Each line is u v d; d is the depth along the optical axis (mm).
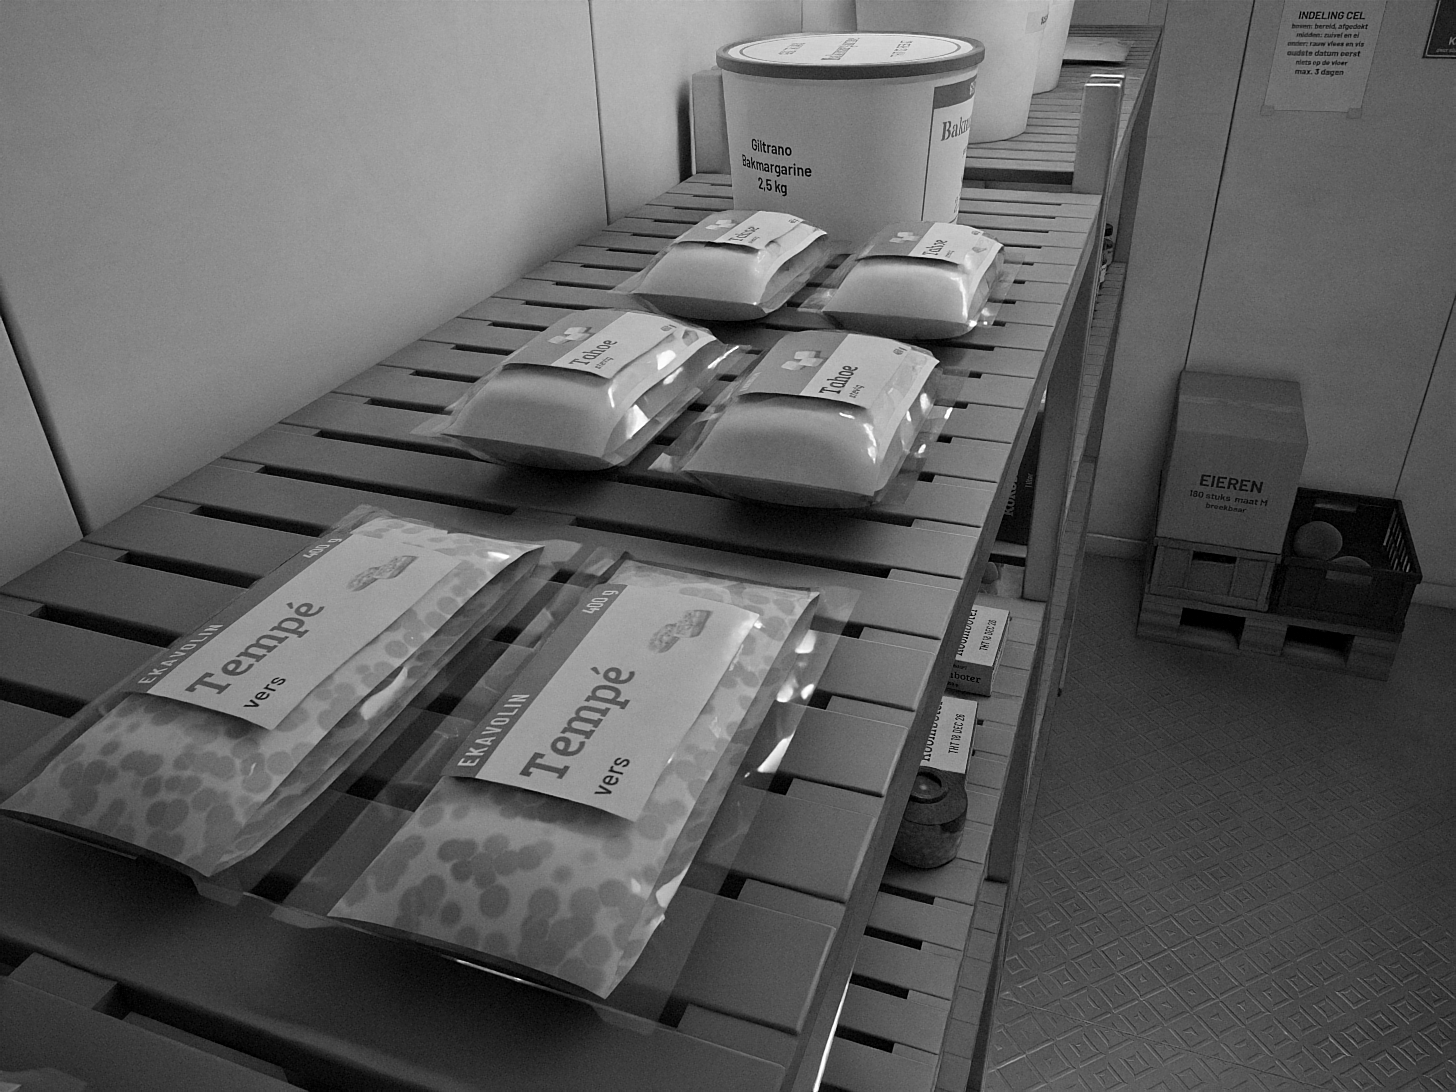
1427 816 2411
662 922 310
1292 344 2892
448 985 295
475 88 767
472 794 314
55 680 415
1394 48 2513
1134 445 3170
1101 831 2402
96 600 462
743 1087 267
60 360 504
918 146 815
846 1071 739
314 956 304
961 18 1107
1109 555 3350
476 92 769
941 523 498
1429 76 2515
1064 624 2649
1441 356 2783
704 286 697
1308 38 2559
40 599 464
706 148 1093
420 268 741
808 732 377
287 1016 288
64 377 507
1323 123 2630
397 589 400
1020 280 788
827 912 313
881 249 686
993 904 1397
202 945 308
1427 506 2970
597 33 913
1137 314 2992
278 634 377
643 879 293
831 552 477
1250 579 2809
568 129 893
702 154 1097
